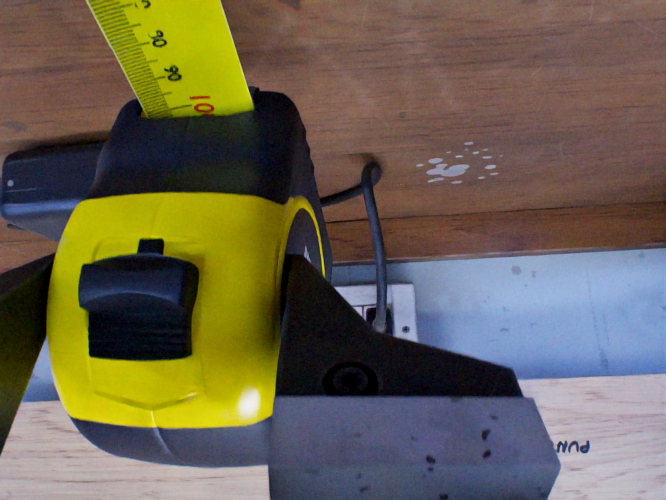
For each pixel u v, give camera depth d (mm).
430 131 334
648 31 246
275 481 70
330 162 374
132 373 118
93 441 132
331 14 224
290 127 142
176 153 136
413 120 319
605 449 439
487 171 403
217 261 116
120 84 268
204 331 114
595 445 440
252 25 229
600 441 441
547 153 375
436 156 372
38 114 293
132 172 137
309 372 85
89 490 458
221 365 114
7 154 339
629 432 441
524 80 281
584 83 287
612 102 309
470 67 267
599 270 502
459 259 507
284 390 82
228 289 114
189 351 113
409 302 470
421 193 444
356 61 258
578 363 484
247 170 132
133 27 131
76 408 124
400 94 289
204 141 136
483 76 276
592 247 488
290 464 69
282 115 142
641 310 491
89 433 129
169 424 121
